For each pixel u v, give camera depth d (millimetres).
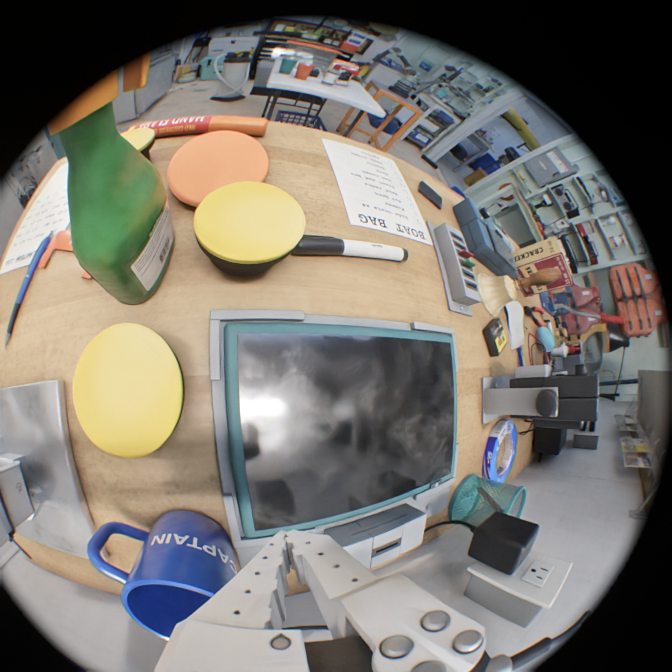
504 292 268
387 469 206
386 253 220
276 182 198
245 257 136
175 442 166
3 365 89
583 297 638
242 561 171
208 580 91
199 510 168
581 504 149
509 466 305
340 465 190
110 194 56
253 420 169
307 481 181
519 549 102
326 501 185
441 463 232
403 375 214
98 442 102
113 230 73
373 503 201
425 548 247
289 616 157
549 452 334
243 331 169
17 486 60
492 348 292
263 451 171
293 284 201
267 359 174
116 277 104
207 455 174
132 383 114
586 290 599
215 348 167
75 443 131
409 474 215
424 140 1544
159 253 133
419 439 219
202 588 81
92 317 141
